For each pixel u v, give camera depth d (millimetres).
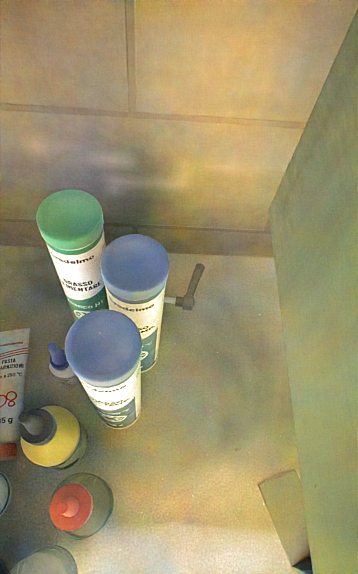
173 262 605
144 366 504
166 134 453
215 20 343
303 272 286
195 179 517
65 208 349
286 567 437
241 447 491
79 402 503
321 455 244
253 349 550
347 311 219
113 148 472
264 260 617
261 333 562
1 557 425
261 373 535
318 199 264
